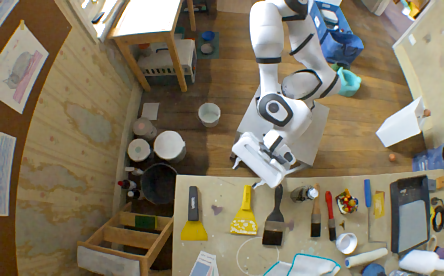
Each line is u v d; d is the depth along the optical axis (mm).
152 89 1800
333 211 718
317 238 686
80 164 951
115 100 1332
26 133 559
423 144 1624
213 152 1614
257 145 655
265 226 695
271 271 649
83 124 974
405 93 1837
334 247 669
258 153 653
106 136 1238
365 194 716
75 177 901
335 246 671
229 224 712
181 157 1540
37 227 577
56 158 755
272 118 587
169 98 1768
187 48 1586
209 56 1912
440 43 1197
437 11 1076
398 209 644
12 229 432
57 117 756
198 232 698
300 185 755
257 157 656
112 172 1322
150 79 1714
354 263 599
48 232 639
